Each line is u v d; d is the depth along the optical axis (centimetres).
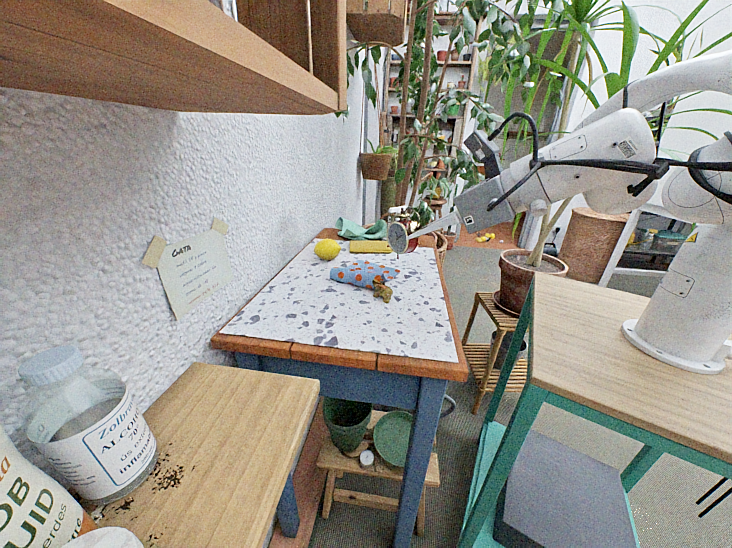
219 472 25.6
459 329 160.8
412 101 245.3
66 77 14.1
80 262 23.8
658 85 28.3
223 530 21.7
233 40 10.2
